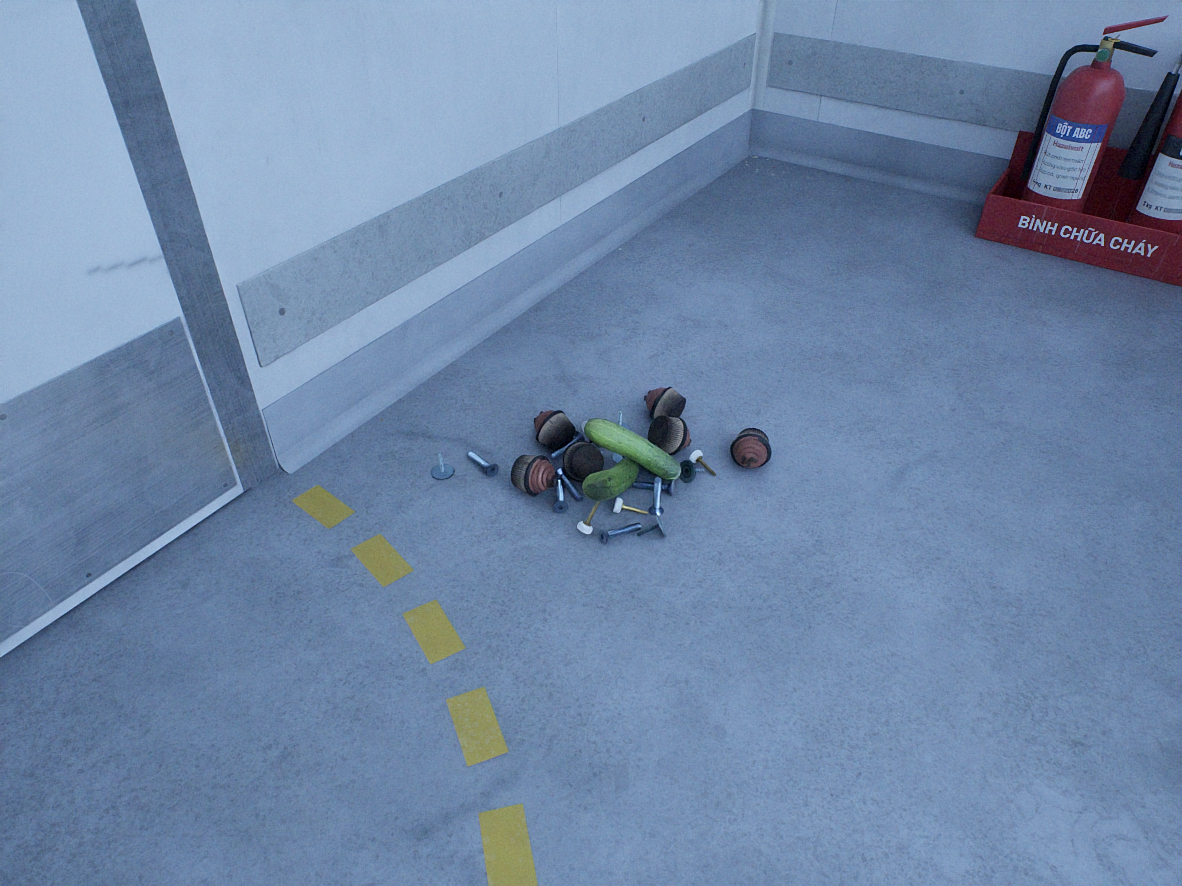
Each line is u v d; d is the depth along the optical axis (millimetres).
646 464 1355
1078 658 1113
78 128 954
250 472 1350
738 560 1246
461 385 1589
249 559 1245
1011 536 1286
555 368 1634
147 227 1062
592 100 1785
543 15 1560
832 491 1363
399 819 942
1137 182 2009
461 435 1473
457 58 1417
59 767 989
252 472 1354
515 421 1504
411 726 1032
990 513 1325
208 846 918
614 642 1130
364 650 1119
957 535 1287
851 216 2176
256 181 1179
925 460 1424
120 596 1189
